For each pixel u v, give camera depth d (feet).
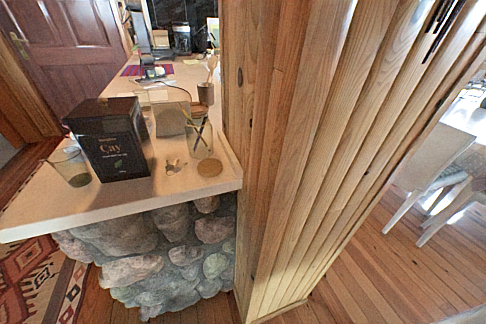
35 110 6.949
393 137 1.126
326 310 3.208
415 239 4.331
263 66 0.911
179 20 6.751
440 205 5.187
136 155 1.399
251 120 1.209
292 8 0.639
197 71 4.831
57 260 3.727
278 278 2.062
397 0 0.632
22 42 5.948
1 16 5.508
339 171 1.154
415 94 0.958
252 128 1.201
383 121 1.000
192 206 1.803
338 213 1.539
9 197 4.977
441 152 3.174
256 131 1.140
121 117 1.207
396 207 5.085
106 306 3.169
